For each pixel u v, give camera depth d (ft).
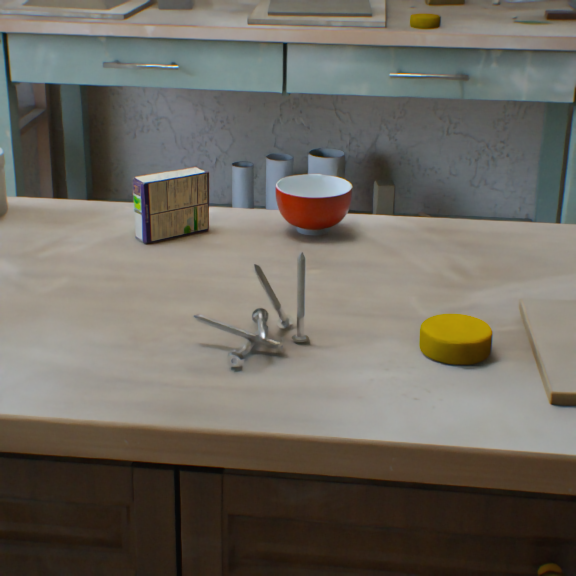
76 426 2.980
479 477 2.891
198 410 3.035
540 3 9.041
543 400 3.110
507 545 3.085
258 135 10.608
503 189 10.521
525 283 3.887
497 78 7.958
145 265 4.005
